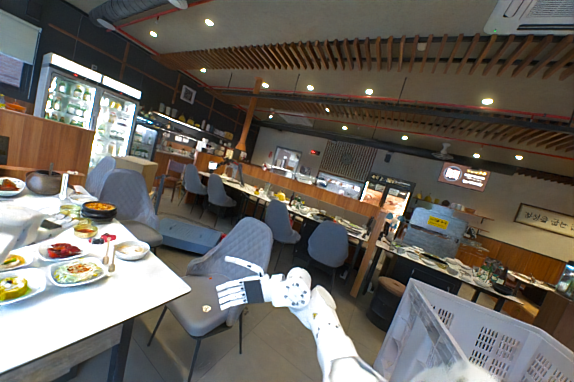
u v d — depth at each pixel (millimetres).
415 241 3741
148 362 1096
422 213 3708
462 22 1578
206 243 2367
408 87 2735
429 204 5322
